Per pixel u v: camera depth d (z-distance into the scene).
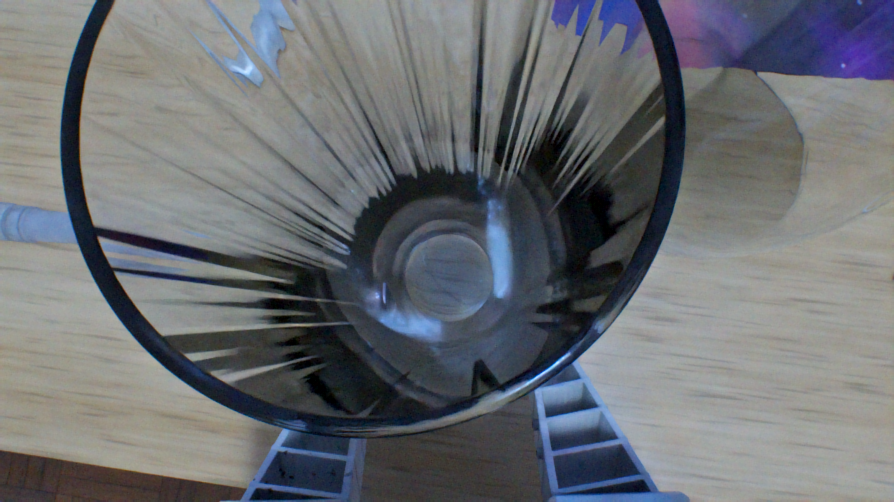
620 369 0.228
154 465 0.230
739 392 0.225
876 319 0.226
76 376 0.235
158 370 0.234
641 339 0.229
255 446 0.229
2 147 0.247
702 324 0.229
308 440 0.153
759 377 0.226
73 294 0.239
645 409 0.226
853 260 0.229
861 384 0.224
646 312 0.230
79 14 0.253
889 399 0.223
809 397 0.224
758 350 0.227
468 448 0.226
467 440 0.227
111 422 0.232
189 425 0.231
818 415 0.223
